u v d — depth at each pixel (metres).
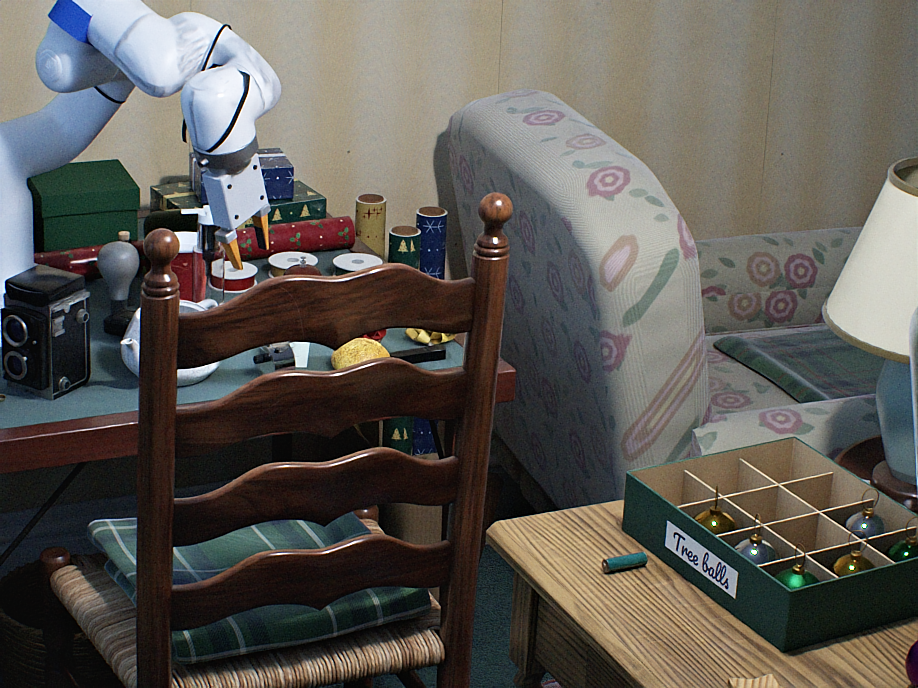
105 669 3.140
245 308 2.408
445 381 2.570
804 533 2.391
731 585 2.288
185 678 2.630
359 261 3.250
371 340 2.933
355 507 2.577
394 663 2.722
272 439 3.674
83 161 3.453
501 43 3.684
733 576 2.283
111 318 2.995
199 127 2.646
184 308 2.909
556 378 3.346
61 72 2.755
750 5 3.859
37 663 3.129
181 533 2.519
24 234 2.936
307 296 2.424
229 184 2.697
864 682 2.174
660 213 3.057
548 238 3.198
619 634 2.249
